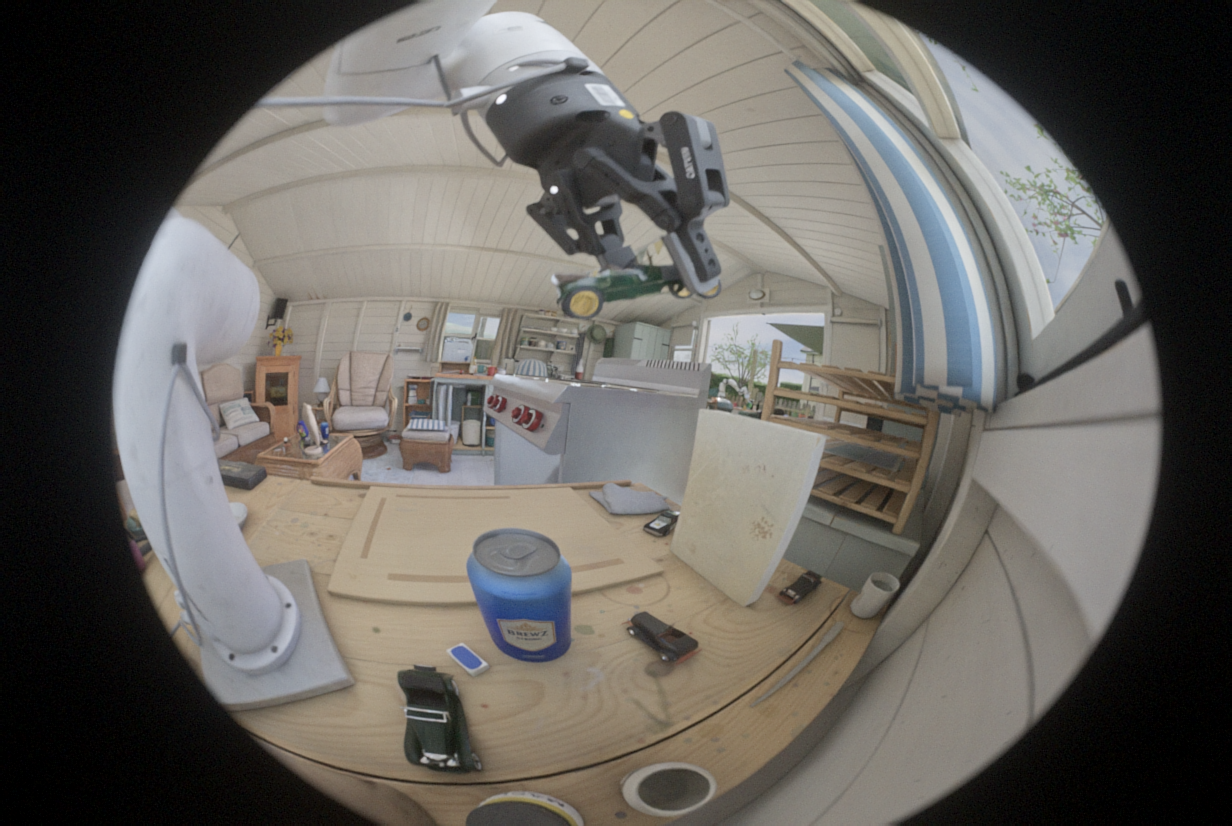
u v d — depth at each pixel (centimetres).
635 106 34.8
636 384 154.5
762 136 37.9
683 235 10.6
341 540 17.6
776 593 25.8
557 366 344.3
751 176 70.9
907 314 15.0
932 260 7.6
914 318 11.1
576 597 24.0
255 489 11.6
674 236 10.7
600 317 354.9
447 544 26.1
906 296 14.6
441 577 20.1
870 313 160.3
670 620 21.8
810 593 24.7
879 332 154.9
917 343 11.2
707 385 128.9
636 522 44.1
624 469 108.1
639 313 351.2
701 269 11.7
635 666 15.1
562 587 13.7
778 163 51.8
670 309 343.9
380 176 53.6
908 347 15.5
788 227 112.6
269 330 91.5
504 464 154.4
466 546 27.1
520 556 14.2
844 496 33.0
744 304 271.1
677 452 125.9
